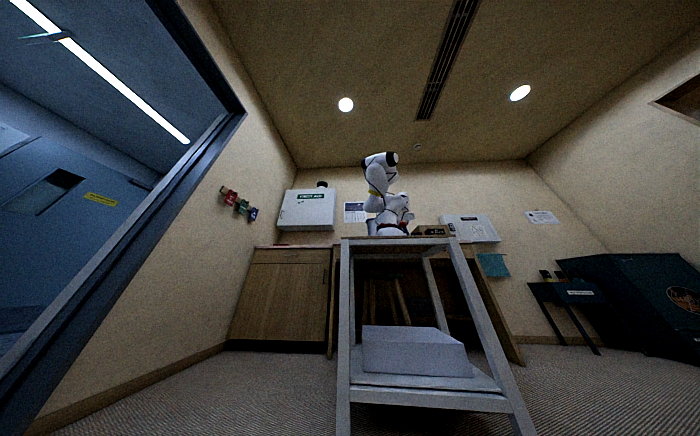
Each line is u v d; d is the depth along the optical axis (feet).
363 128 5.865
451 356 1.691
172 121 5.663
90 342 1.681
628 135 4.443
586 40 3.745
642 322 3.289
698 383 2.274
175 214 2.482
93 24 3.565
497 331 3.163
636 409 1.776
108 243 2.198
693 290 3.263
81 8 3.360
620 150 4.584
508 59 4.066
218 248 3.270
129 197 6.680
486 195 6.273
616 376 2.440
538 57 4.027
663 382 2.292
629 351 3.413
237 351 3.269
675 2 3.240
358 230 5.807
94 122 5.717
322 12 3.388
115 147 6.751
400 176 7.155
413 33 3.660
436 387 1.467
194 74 4.398
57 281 5.016
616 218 4.695
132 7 3.343
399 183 6.928
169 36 3.729
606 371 2.584
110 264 1.996
